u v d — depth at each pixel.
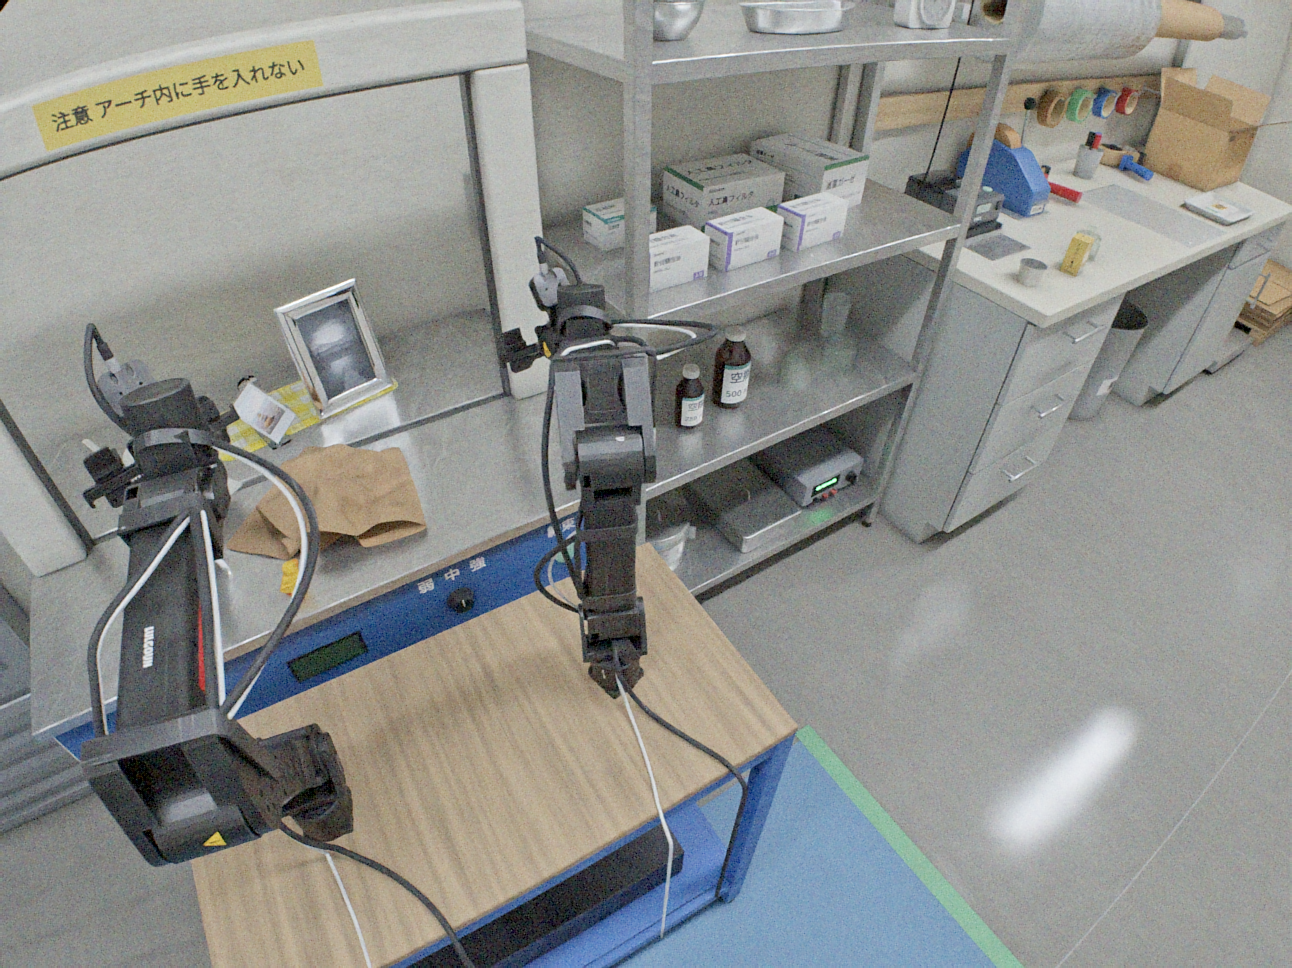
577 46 0.946
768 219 1.241
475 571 0.978
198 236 1.043
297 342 1.046
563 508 0.988
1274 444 2.453
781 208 1.292
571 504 0.993
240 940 0.657
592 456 0.621
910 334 1.777
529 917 1.085
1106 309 1.659
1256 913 1.266
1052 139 2.177
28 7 0.718
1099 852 1.392
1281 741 1.561
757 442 1.502
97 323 1.025
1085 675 1.719
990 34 1.203
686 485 1.936
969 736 1.599
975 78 1.807
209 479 0.567
